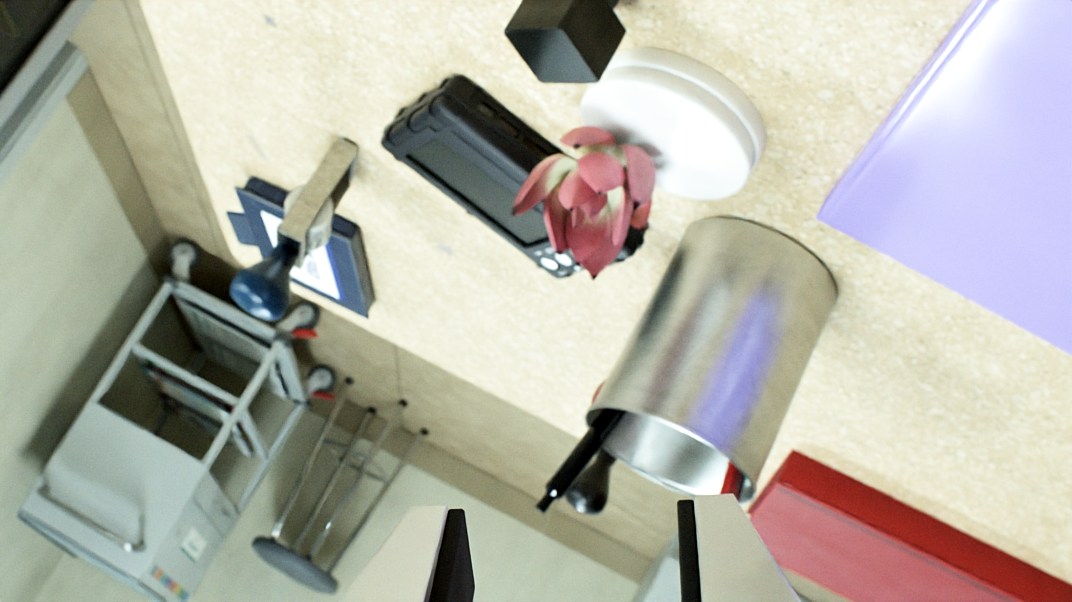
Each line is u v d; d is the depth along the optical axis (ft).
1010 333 1.611
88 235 11.249
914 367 1.831
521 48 1.426
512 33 1.409
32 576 13.707
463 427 13.251
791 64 1.391
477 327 2.670
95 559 11.338
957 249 1.460
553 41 1.380
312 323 12.046
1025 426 1.797
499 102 1.813
